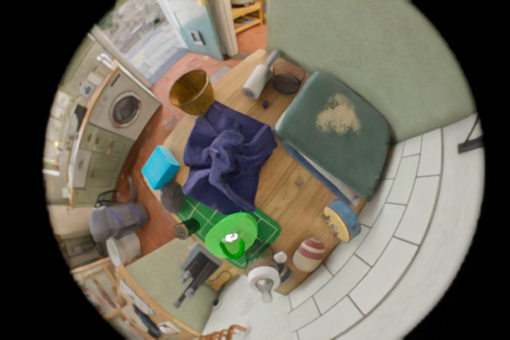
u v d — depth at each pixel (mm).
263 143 331
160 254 678
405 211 173
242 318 309
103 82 435
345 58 241
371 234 232
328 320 125
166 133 1294
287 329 166
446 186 82
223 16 765
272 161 347
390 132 289
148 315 236
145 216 1097
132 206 972
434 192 110
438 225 72
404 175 227
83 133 412
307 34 243
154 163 299
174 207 297
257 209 330
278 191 338
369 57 186
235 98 367
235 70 381
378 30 104
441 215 74
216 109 341
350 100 291
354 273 191
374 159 284
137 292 269
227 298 563
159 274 517
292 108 287
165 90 1368
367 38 144
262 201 336
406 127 243
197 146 337
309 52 301
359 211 330
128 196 1209
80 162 469
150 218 1183
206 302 562
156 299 326
